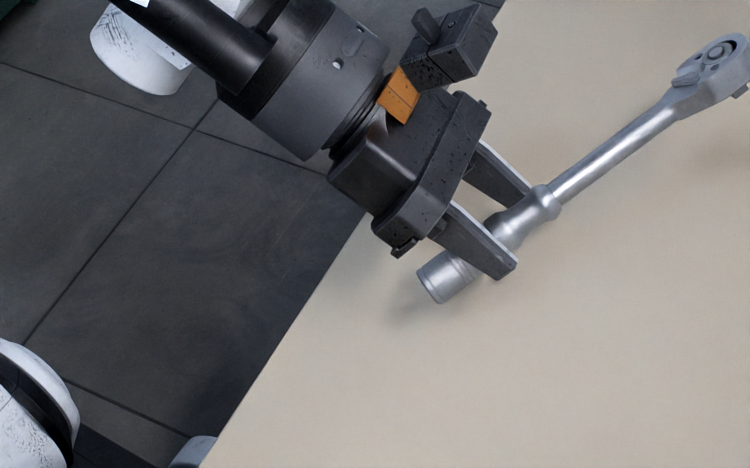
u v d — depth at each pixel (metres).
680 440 0.754
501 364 0.797
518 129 0.938
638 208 0.882
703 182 0.897
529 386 0.785
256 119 0.703
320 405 0.781
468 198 0.893
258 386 0.792
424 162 0.702
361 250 0.864
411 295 0.836
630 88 0.966
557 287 0.837
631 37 1.006
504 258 0.720
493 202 0.890
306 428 0.770
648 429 0.760
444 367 0.797
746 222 0.870
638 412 0.769
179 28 0.645
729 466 0.740
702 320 0.814
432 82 0.657
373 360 0.802
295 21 0.676
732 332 0.807
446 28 0.655
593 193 0.893
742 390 0.776
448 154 0.711
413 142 0.704
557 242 0.863
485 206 0.887
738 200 0.884
